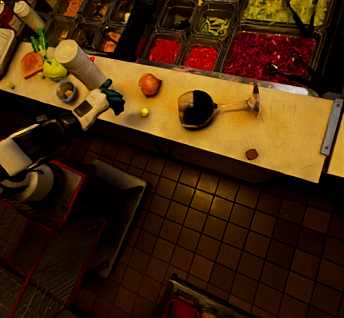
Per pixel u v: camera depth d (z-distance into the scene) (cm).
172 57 77.2
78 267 102.1
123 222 130.6
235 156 56.2
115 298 144.9
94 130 142.7
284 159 53.2
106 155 170.5
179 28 76.7
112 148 170.6
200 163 117.6
